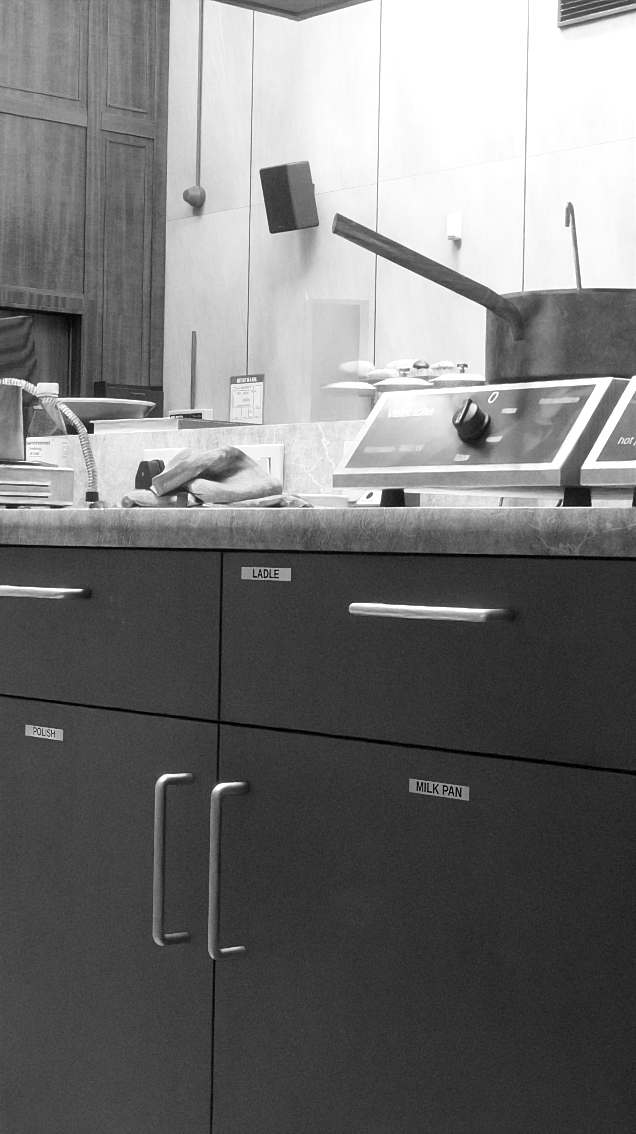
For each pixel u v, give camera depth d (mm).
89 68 10401
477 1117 1774
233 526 2016
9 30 10104
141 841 2147
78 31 10366
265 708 1995
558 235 8649
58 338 10415
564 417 2021
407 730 1844
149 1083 2132
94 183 10433
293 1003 1960
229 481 2412
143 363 10656
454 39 9128
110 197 10511
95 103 10428
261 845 1998
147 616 2142
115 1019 2179
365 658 1888
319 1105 1930
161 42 10688
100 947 2201
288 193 9654
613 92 8427
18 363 3415
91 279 10432
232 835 2032
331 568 1924
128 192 10582
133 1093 2153
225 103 10361
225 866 2040
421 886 1829
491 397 2125
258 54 10166
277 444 3014
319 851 1933
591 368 2129
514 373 2177
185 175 10606
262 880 1997
